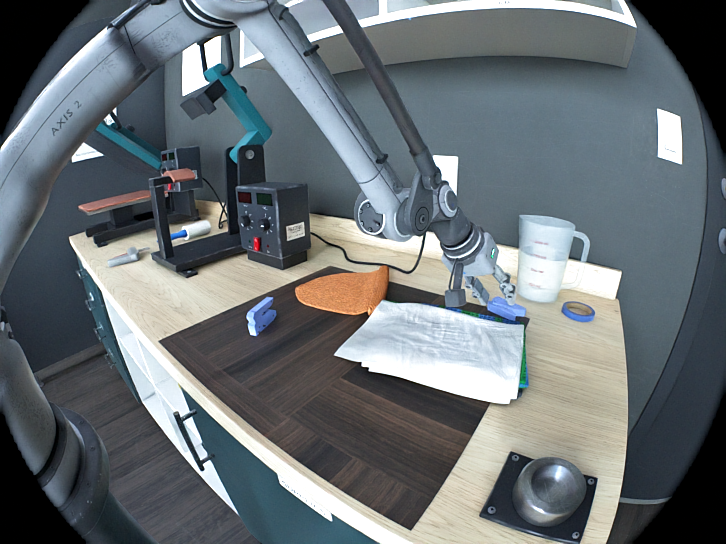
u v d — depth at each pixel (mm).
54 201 1279
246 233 864
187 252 887
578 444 299
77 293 1498
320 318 598
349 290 693
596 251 662
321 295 673
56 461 132
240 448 448
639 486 721
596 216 641
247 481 505
